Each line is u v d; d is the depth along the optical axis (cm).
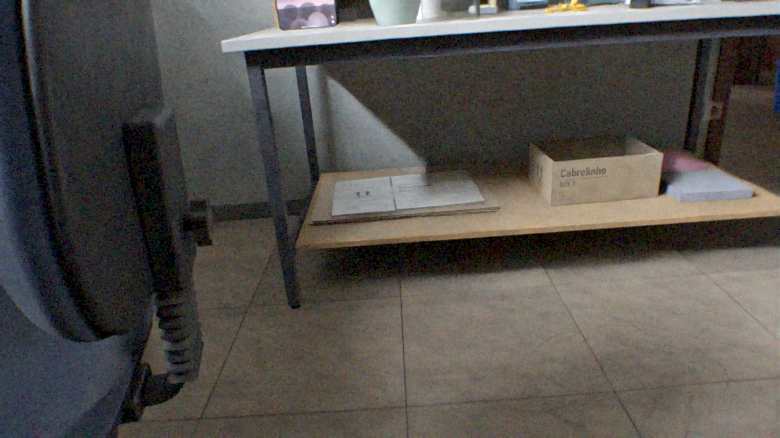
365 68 196.3
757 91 381.4
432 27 118.5
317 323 144.0
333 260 178.2
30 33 34.5
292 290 148.8
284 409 114.1
